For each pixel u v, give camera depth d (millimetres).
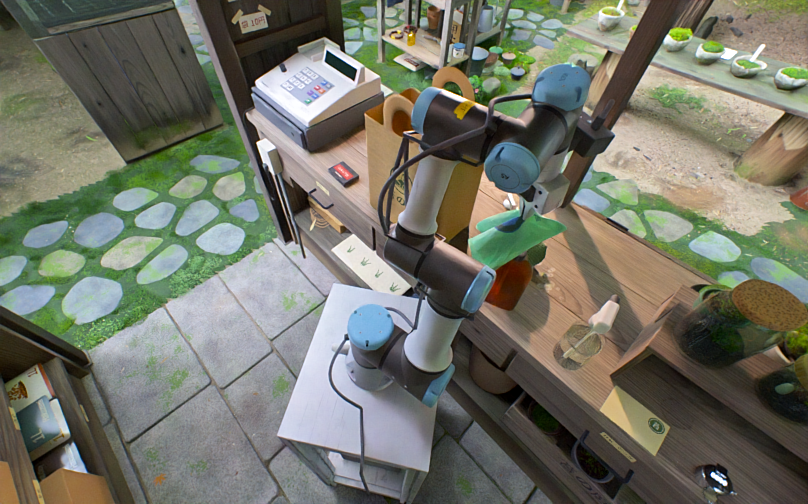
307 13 1479
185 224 2186
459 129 469
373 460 805
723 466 776
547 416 1286
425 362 657
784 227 2281
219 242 2113
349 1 4088
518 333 925
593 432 887
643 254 1081
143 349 1744
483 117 459
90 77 2089
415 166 889
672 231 2242
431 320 615
